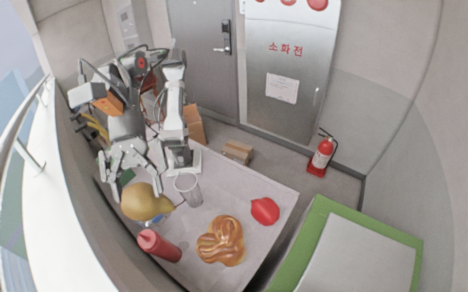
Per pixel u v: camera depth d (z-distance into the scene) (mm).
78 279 118
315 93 1075
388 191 845
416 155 628
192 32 1551
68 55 1970
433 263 221
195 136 1820
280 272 353
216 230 425
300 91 1172
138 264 289
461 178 239
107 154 273
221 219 452
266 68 1209
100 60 2667
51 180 233
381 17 609
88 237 174
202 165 653
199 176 617
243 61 1485
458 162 273
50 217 174
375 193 1047
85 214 251
